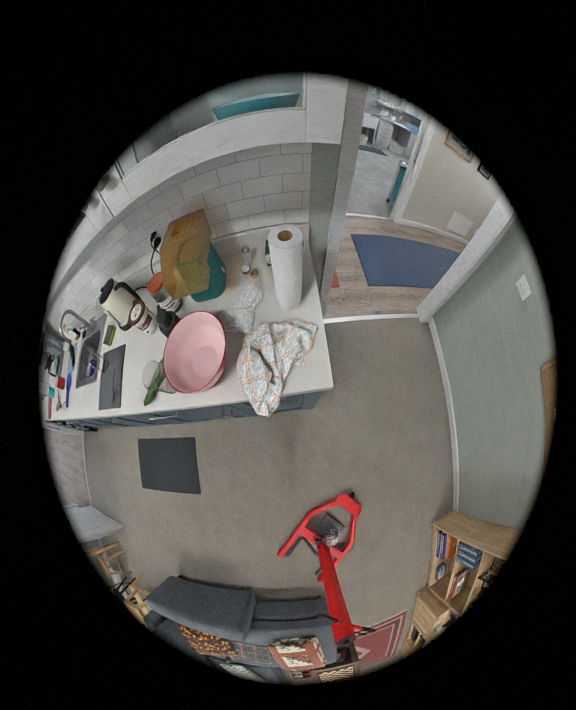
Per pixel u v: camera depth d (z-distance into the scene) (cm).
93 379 66.1
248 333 69.7
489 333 94.4
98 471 135.4
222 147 20.3
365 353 165.5
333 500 135.9
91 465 135.6
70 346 65.8
